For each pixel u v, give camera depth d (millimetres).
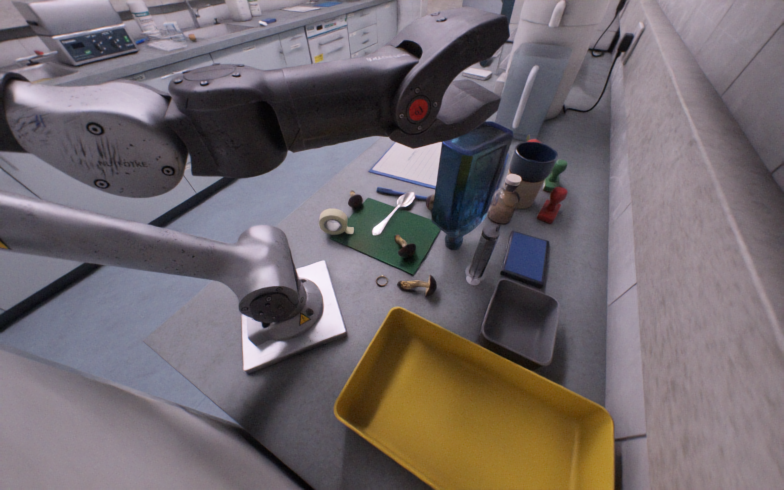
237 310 440
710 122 310
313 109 207
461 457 307
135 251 244
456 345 358
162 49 1557
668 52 499
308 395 355
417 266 488
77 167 174
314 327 403
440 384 358
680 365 198
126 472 124
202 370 378
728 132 294
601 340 396
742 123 301
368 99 218
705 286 203
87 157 171
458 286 462
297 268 495
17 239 200
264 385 364
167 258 261
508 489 288
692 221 244
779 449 127
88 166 175
